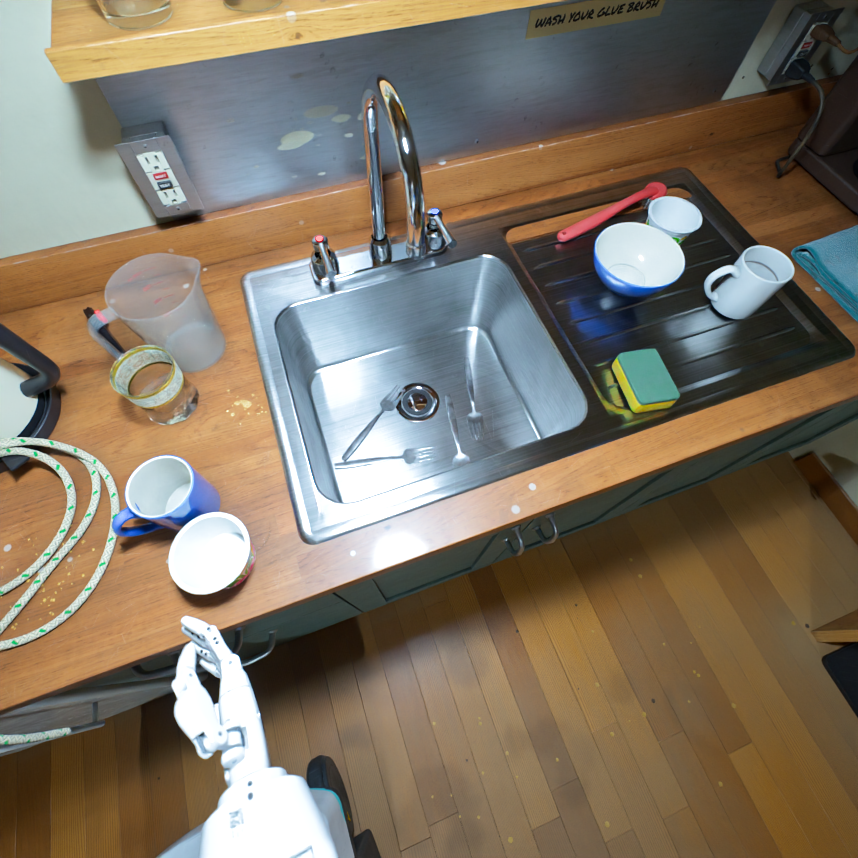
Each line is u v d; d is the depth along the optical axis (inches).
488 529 24.63
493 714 51.06
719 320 31.51
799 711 51.74
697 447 27.02
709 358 30.08
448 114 30.01
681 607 56.44
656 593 57.12
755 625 55.67
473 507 25.15
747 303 29.90
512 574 57.82
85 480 25.44
